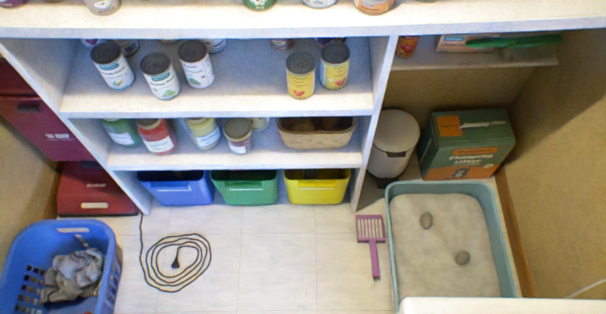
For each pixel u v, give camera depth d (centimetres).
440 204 190.6
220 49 135.2
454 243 182.8
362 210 197.1
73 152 177.1
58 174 200.3
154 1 103.1
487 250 181.9
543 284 166.5
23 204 178.3
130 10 101.9
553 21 98.7
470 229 185.5
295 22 99.6
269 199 193.1
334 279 184.1
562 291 154.8
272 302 180.7
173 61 135.0
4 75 149.9
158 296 182.8
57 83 127.4
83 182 196.2
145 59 121.7
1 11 102.1
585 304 96.6
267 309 179.5
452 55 147.7
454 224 186.1
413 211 188.6
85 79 132.6
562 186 153.1
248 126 147.9
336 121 156.9
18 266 168.1
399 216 188.3
